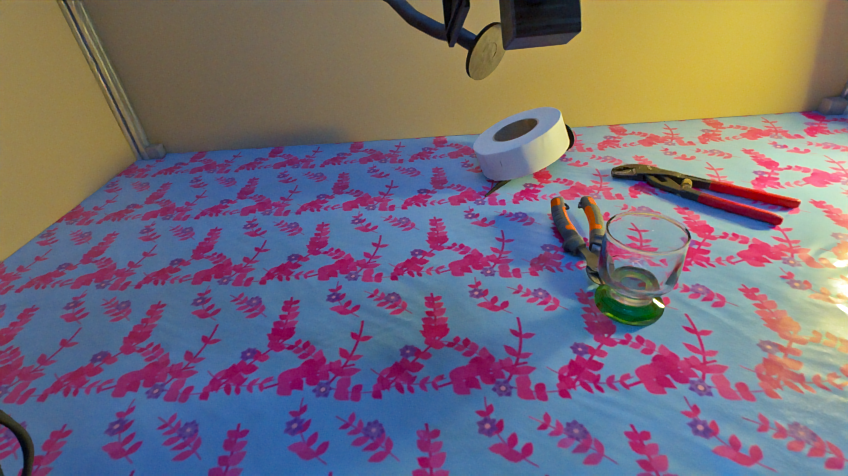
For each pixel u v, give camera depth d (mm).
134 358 520
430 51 878
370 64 899
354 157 931
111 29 891
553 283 558
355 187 820
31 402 482
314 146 1000
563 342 480
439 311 536
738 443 377
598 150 851
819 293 505
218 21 869
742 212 632
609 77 887
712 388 420
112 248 723
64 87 847
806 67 857
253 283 614
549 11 256
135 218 800
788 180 702
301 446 410
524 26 256
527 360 465
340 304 563
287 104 958
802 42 832
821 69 857
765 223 618
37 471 416
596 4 814
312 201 791
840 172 706
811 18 809
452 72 899
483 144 783
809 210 633
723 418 395
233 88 945
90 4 866
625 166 761
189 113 984
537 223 669
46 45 814
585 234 636
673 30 832
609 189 730
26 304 623
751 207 627
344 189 817
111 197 879
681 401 412
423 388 449
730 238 598
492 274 583
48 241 761
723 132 863
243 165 949
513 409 421
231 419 441
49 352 542
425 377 460
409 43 871
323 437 415
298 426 427
